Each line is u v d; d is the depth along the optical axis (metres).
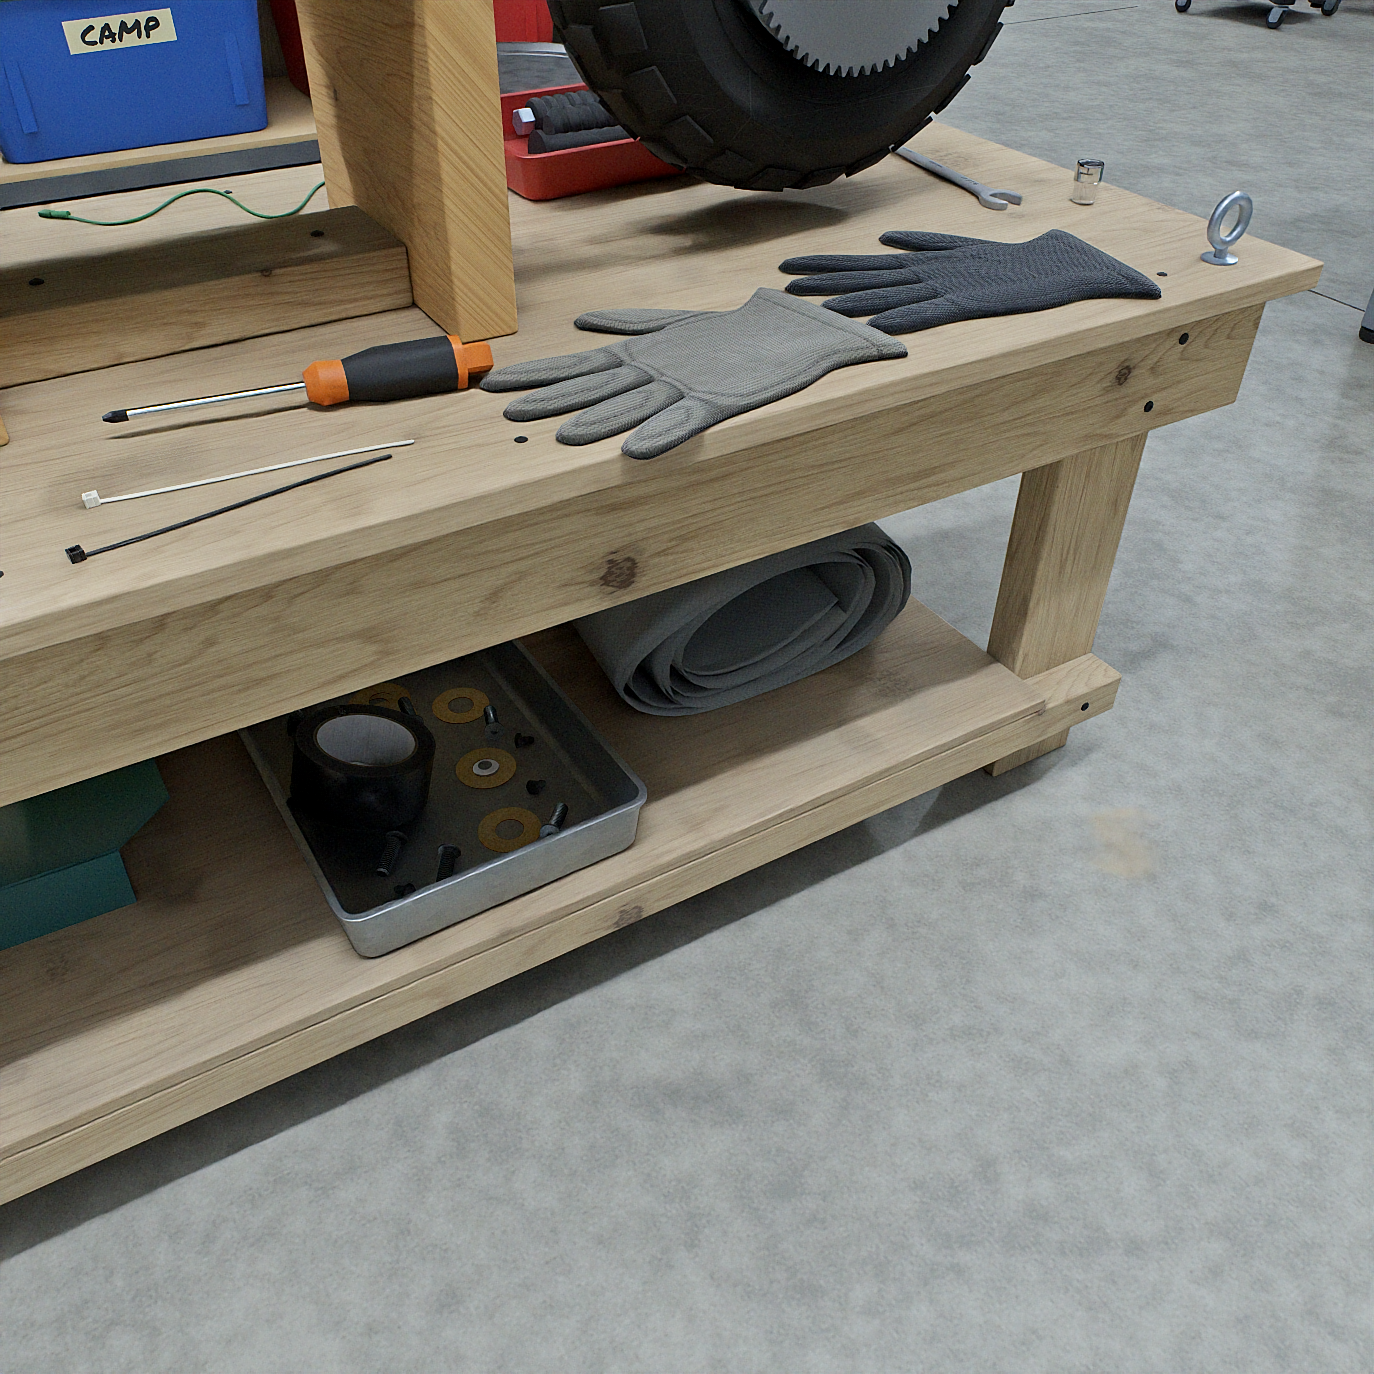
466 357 0.669
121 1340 0.724
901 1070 0.869
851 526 0.771
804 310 0.749
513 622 0.674
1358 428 1.635
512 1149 0.820
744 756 0.944
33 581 0.533
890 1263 0.763
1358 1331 0.733
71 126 2.085
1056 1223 0.783
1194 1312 0.741
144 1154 0.816
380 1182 0.802
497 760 0.931
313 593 0.600
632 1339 0.726
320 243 0.749
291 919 0.816
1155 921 0.976
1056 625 1.022
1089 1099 0.852
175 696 0.592
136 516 0.575
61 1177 0.725
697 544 0.713
